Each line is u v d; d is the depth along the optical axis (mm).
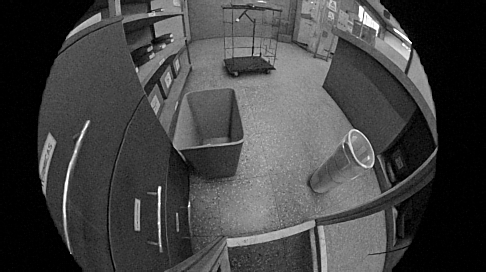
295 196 657
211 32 2735
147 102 305
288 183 703
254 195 670
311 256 435
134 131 245
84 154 91
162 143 400
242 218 599
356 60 683
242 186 699
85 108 90
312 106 1105
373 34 1074
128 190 193
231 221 589
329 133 920
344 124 993
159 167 358
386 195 134
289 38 2681
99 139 129
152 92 713
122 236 123
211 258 157
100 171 124
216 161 529
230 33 2843
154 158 334
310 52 2448
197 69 1517
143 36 758
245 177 729
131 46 636
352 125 983
